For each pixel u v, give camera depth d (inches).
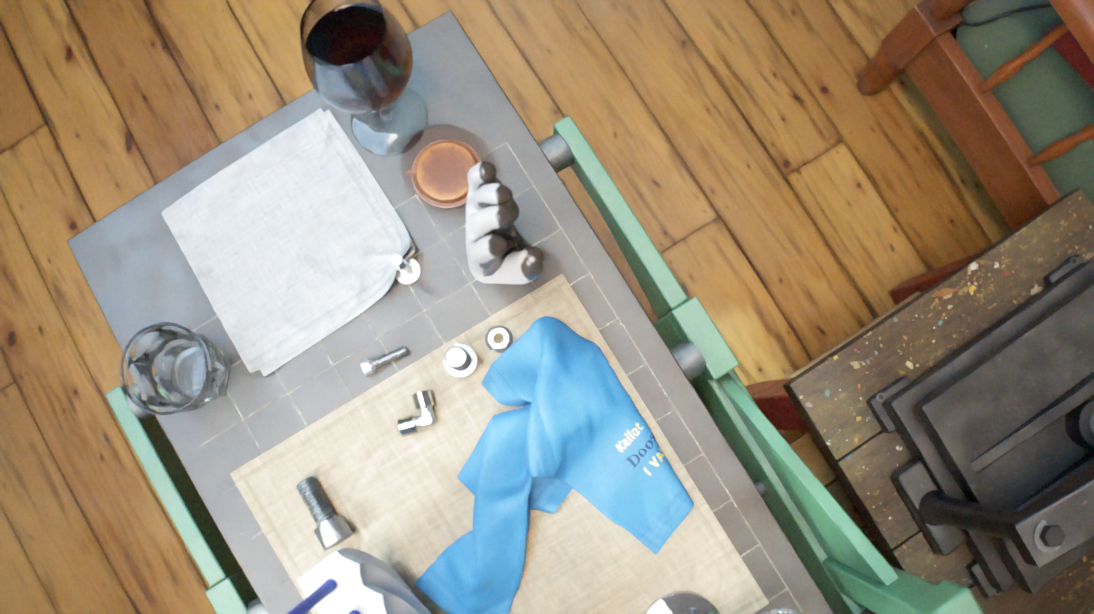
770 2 70.59
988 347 41.31
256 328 32.60
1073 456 37.91
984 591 41.05
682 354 33.78
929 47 57.10
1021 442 37.58
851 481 42.37
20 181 68.09
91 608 63.73
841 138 69.55
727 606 31.62
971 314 43.50
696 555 31.86
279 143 33.36
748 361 66.76
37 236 67.51
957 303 43.57
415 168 33.22
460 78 34.17
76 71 69.34
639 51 69.87
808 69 69.86
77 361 66.23
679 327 34.34
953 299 43.59
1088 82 50.08
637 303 33.09
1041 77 52.95
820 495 30.69
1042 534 30.24
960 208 68.50
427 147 33.33
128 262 33.11
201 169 33.62
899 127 69.32
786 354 66.85
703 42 70.04
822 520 31.46
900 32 58.86
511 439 31.66
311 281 32.90
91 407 65.78
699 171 68.62
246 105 69.02
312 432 32.31
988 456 37.75
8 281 67.00
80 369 66.15
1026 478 37.77
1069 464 37.86
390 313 32.96
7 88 69.15
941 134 69.28
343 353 32.75
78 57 69.50
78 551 64.29
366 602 26.65
